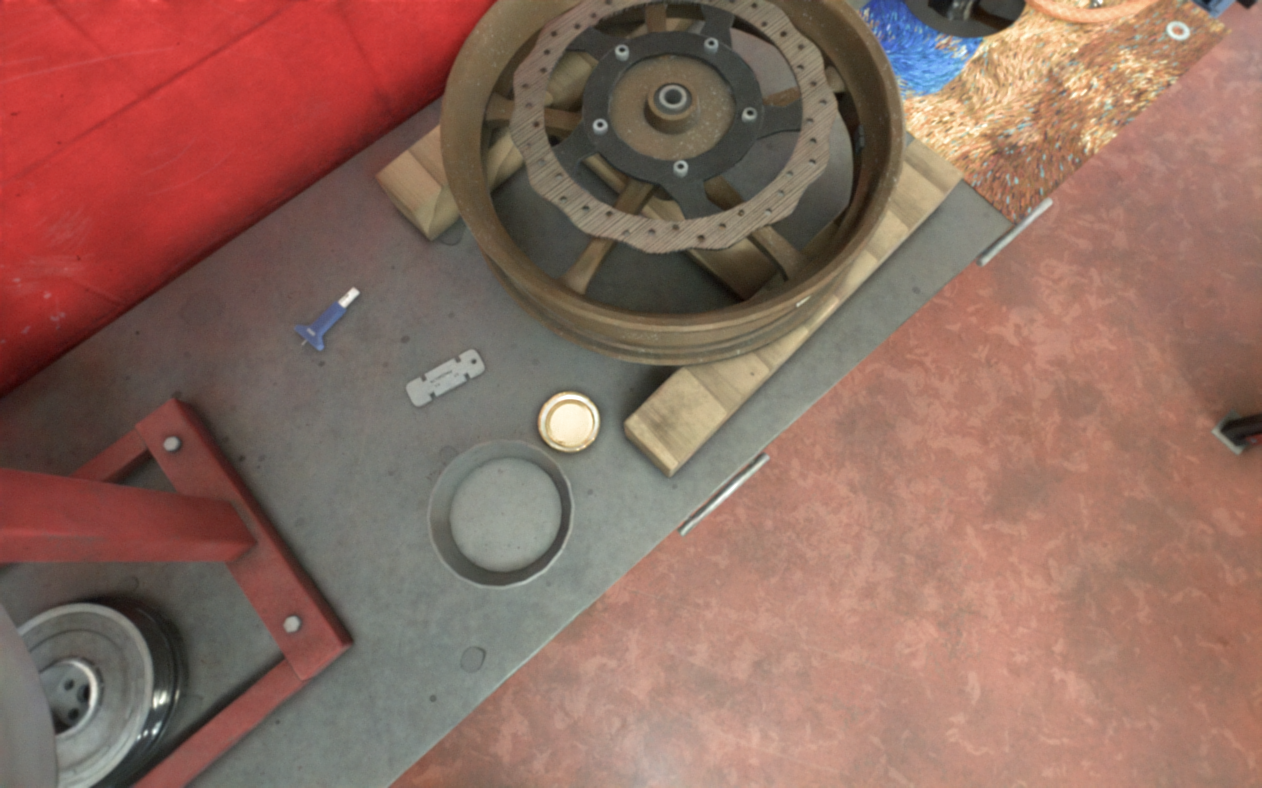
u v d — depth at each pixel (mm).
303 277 784
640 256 788
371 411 738
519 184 817
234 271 787
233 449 727
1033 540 1463
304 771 638
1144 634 1406
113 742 608
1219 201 1694
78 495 484
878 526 1475
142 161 661
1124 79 850
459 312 770
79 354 760
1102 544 1459
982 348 1589
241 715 629
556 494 695
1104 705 1369
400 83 808
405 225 803
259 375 751
